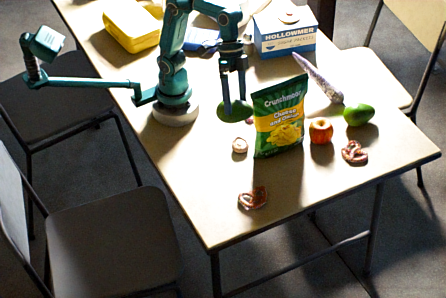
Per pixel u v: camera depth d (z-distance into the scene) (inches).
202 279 114.22
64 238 97.81
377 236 118.56
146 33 103.84
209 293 112.50
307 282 113.21
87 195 126.50
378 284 112.58
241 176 88.82
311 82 99.72
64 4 113.70
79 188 127.64
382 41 151.41
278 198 86.32
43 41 77.66
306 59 102.97
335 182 87.66
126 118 96.59
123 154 132.68
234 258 116.63
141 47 104.83
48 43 77.87
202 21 109.68
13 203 86.62
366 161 89.74
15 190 89.43
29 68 80.94
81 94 115.83
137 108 97.52
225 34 78.51
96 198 125.98
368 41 121.83
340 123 94.27
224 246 82.73
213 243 82.30
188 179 88.80
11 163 91.89
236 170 89.50
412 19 110.43
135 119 96.12
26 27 158.85
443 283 112.38
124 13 106.72
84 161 131.88
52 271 94.57
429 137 132.80
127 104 98.11
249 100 97.78
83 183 128.37
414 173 127.22
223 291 112.64
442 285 112.15
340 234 119.06
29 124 112.58
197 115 95.83
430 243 117.34
